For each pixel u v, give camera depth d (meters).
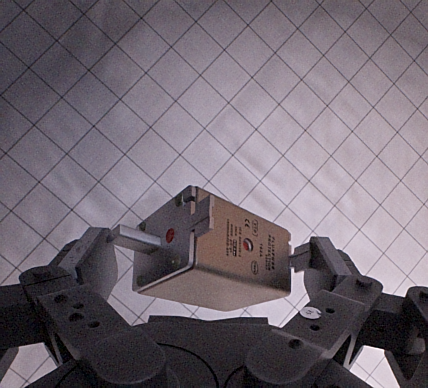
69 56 0.286
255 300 0.154
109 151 0.292
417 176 0.337
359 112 0.327
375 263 0.331
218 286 0.135
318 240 0.138
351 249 0.327
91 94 0.289
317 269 0.134
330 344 0.075
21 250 0.282
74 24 0.287
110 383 0.059
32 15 0.282
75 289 0.085
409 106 0.335
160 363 0.063
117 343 0.067
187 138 0.302
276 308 0.316
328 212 0.323
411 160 0.336
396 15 0.332
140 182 0.296
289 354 0.068
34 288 0.094
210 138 0.305
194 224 0.114
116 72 0.292
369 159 0.329
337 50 0.323
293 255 0.147
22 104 0.281
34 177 0.283
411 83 0.335
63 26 0.285
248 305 0.163
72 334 0.072
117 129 0.293
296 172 0.318
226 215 0.126
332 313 0.085
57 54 0.285
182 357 0.078
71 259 0.111
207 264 0.119
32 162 0.282
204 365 0.076
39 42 0.283
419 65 0.336
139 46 0.295
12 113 0.280
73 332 0.072
